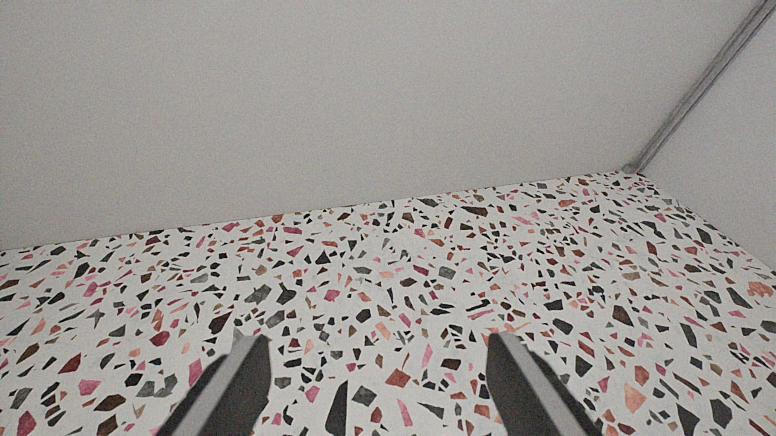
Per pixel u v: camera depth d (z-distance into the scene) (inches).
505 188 26.22
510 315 17.76
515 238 22.09
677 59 20.91
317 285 18.90
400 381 15.09
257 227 22.30
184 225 22.06
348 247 21.13
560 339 16.81
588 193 25.98
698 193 24.10
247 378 3.18
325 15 14.63
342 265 20.03
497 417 14.10
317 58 15.92
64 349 15.88
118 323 16.91
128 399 14.32
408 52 16.69
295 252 20.72
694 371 15.80
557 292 18.94
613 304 18.44
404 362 15.74
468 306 18.10
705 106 22.95
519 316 17.72
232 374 3.01
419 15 15.50
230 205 21.65
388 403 14.40
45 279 18.82
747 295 19.14
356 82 17.26
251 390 3.28
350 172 21.83
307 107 17.69
